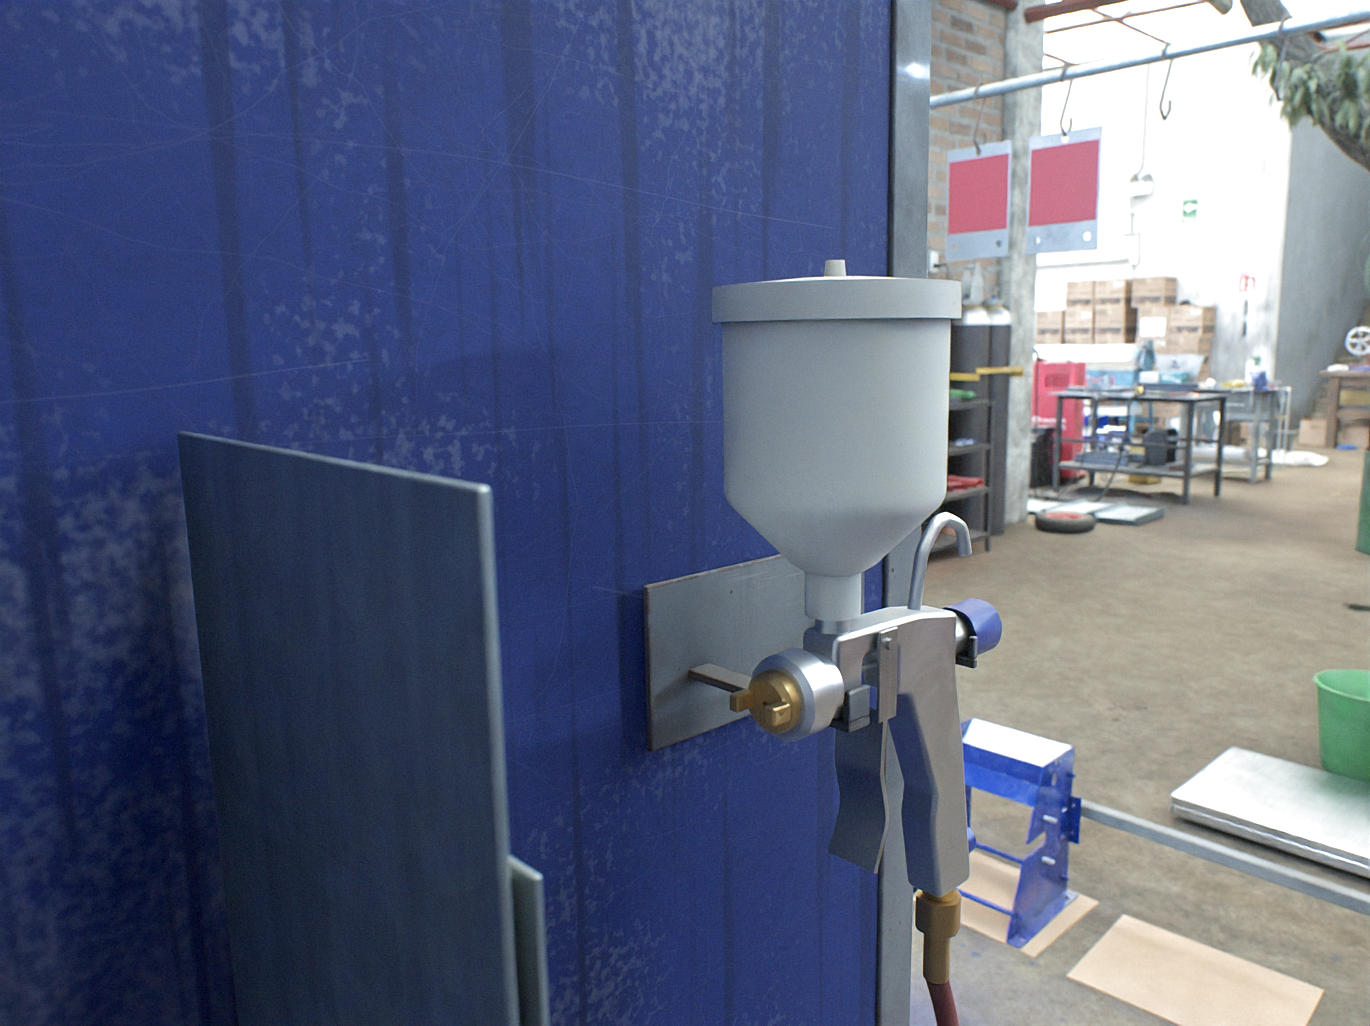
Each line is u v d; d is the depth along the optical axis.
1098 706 3.535
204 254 0.356
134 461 0.348
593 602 0.495
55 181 0.323
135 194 0.339
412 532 0.227
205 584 0.349
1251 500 7.728
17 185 0.316
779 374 0.406
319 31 0.375
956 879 0.548
